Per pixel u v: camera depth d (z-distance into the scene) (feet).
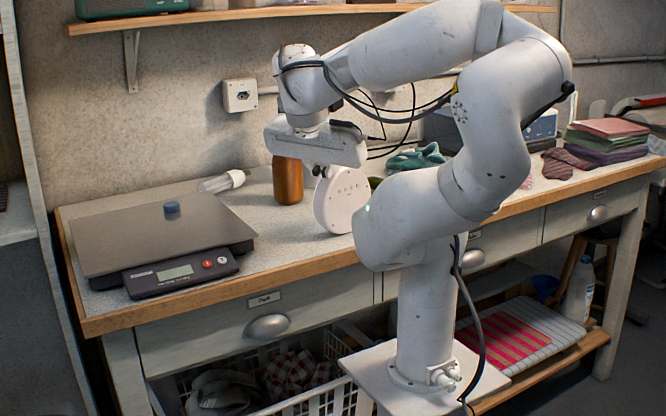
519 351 5.595
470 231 4.277
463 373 3.087
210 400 4.530
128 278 3.049
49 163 4.308
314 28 5.188
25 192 3.847
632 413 5.886
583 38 7.272
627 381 6.433
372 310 6.690
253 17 4.150
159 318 3.030
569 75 2.033
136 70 4.469
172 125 4.778
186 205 3.978
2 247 4.281
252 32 4.898
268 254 3.548
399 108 5.987
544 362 5.846
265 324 3.468
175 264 3.195
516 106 1.863
